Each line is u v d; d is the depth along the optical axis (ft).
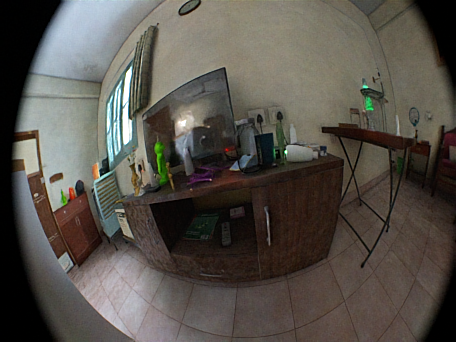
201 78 1.874
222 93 1.943
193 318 1.222
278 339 0.750
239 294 1.732
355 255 1.242
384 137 0.441
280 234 1.440
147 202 1.517
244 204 2.954
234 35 1.959
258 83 2.328
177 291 1.746
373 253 0.837
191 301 1.576
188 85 1.916
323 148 1.405
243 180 1.299
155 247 1.796
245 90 2.398
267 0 1.285
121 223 2.832
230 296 1.712
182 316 1.207
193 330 0.981
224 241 1.860
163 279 1.972
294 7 1.219
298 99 2.319
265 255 1.547
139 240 1.869
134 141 2.895
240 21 1.770
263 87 2.343
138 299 1.124
